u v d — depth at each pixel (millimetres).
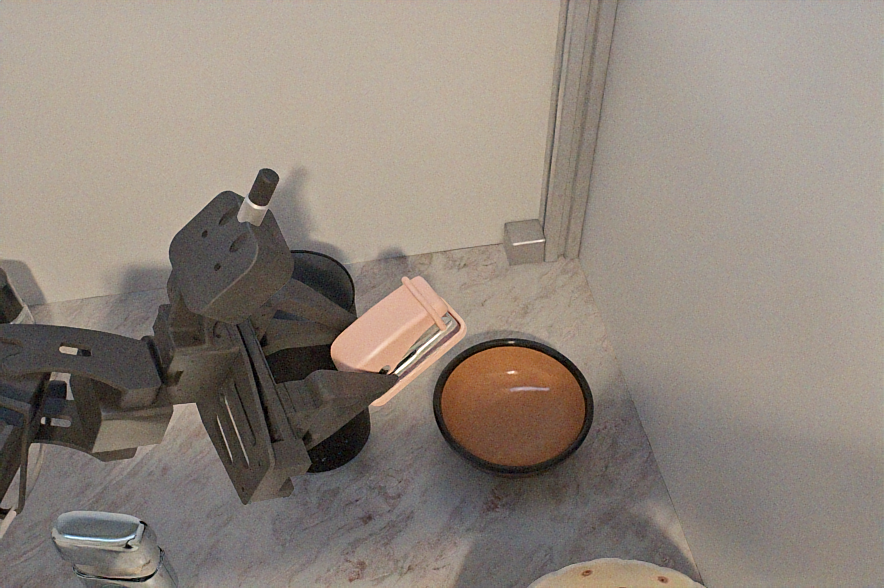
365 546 770
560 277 981
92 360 405
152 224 902
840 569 519
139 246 921
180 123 817
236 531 780
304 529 781
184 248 406
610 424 853
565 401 825
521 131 898
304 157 873
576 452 832
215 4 736
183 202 888
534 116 886
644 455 830
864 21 426
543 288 970
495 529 780
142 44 752
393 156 892
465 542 772
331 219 941
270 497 448
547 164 919
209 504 798
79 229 890
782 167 522
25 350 393
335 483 811
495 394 843
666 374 766
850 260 465
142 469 822
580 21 766
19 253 899
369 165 895
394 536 776
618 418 857
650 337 794
